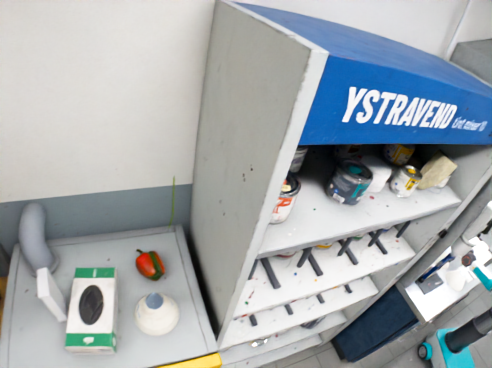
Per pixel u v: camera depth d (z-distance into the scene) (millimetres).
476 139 570
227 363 1179
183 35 581
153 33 554
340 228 617
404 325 1238
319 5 631
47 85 532
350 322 1533
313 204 661
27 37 447
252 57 405
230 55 486
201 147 733
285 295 806
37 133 593
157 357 641
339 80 319
